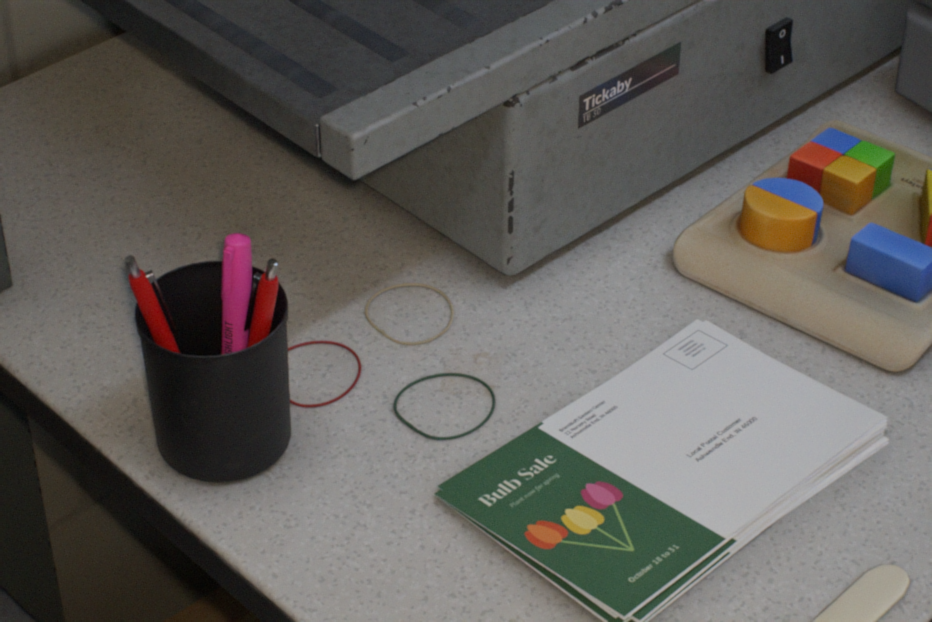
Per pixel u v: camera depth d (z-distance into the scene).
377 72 1.157
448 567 1.089
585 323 1.246
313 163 1.376
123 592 1.882
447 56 1.157
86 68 1.466
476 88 1.148
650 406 1.176
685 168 1.341
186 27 1.194
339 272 1.284
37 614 1.609
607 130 1.258
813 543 1.103
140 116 1.419
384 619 1.061
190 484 1.138
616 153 1.276
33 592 1.593
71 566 1.814
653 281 1.278
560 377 1.208
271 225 1.322
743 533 1.092
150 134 1.402
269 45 1.179
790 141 1.396
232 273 1.112
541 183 1.236
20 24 1.488
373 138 1.107
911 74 1.404
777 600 1.071
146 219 1.327
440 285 1.274
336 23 1.194
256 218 1.328
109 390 1.198
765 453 1.135
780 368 1.197
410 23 1.197
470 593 1.075
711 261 1.269
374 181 1.327
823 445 1.137
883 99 1.436
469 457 1.155
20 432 1.499
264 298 1.074
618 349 1.227
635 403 1.179
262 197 1.346
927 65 1.389
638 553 1.075
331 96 1.138
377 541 1.104
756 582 1.081
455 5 1.213
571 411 1.176
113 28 1.552
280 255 1.298
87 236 1.313
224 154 1.384
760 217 1.263
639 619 1.044
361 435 1.169
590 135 1.248
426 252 1.300
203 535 1.109
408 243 1.308
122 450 1.159
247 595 1.095
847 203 1.306
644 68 1.253
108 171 1.368
